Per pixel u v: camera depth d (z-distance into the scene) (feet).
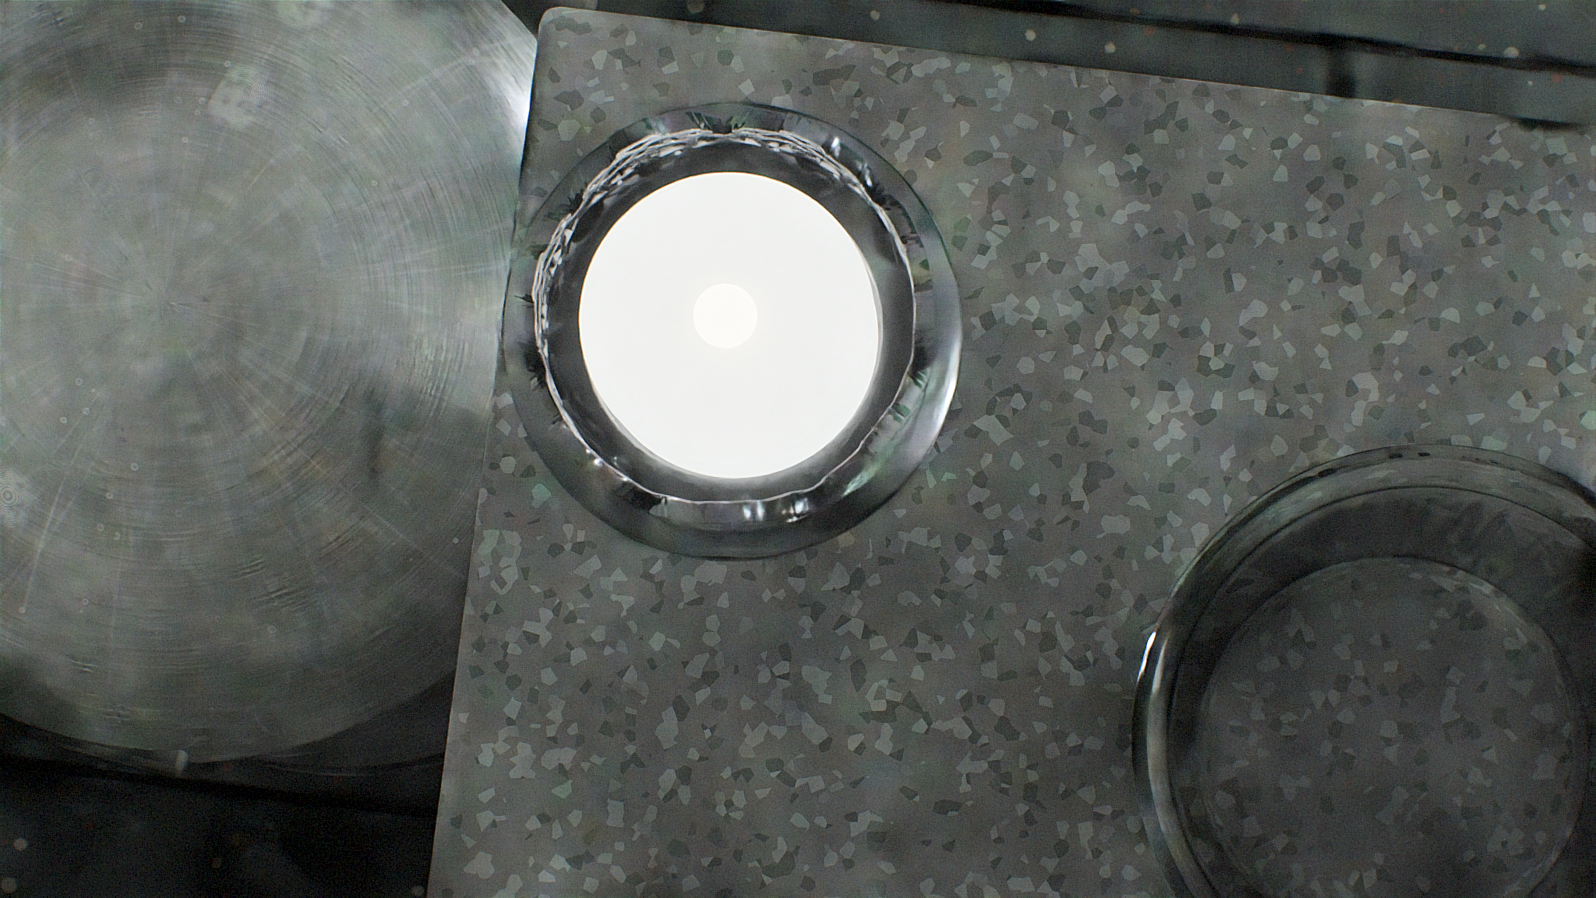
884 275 1.928
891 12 5.408
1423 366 2.361
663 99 2.387
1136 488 2.362
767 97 2.385
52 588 4.135
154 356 4.115
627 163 1.900
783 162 1.934
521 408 1.930
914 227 1.875
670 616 2.366
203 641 4.134
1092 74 2.381
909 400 1.869
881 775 2.355
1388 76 5.379
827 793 2.355
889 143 2.381
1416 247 2.366
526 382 1.930
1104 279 2.371
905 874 2.350
